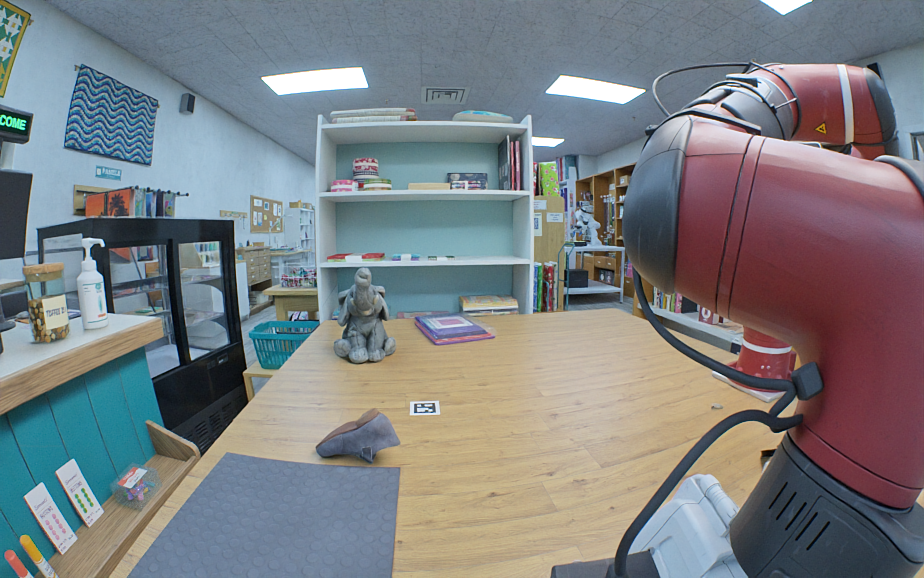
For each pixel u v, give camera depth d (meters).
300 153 6.921
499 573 0.279
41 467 0.196
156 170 2.657
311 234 7.452
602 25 2.382
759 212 0.093
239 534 0.289
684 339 1.029
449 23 2.525
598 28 2.441
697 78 3.020
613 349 1.001
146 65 2.176
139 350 0.523
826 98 0.225
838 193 0.070
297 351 1.002
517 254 1.856
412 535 0.340
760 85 0.212
